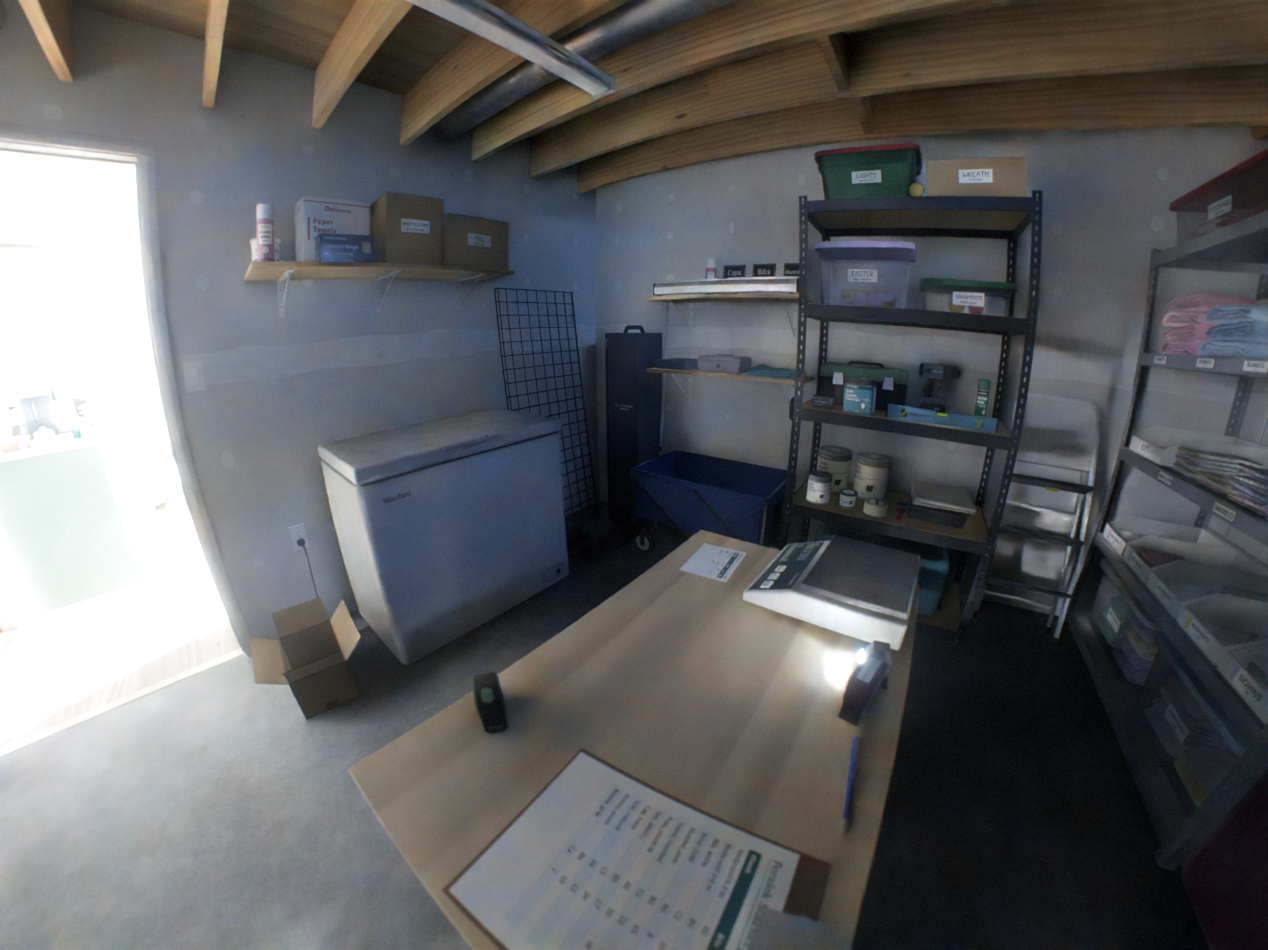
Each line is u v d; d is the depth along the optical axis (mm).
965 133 1294
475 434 1630
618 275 2694
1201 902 404
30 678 892
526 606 1909
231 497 1258
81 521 1360
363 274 1476
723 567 902
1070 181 1193
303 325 1414
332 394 1567
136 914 456
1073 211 1218
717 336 2387
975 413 1552
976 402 1544
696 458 2575
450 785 388
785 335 2154
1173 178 955
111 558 1481
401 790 370
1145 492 1235
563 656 632
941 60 987
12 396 1363
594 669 606
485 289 2128
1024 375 1168
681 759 446
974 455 1698
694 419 2592
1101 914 491
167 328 997
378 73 1289
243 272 1180
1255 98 656
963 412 1698
